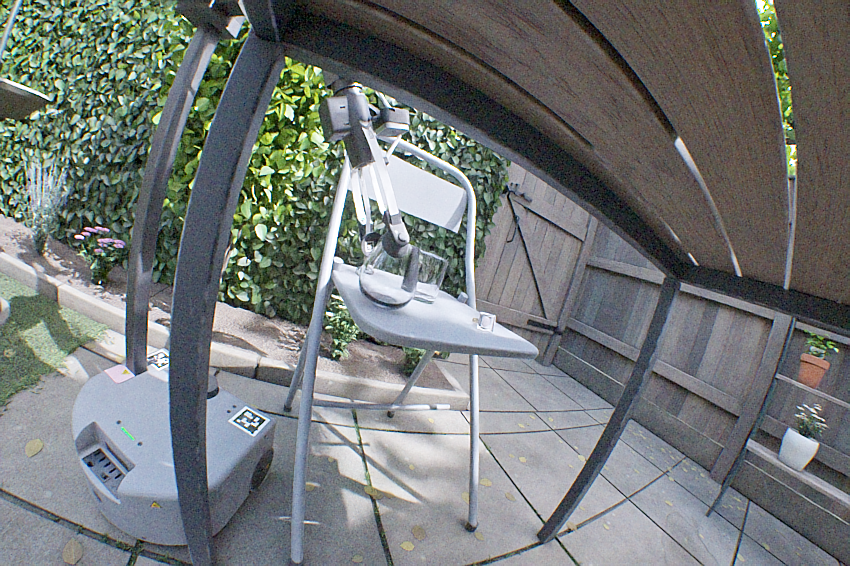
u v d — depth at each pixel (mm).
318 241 1247
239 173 203
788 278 679
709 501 618
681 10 72
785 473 475
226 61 606
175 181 755
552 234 1904
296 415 737
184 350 199
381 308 418
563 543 501
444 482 671
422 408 654
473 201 810
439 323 450
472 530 518
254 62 177
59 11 497
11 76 457
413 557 424
